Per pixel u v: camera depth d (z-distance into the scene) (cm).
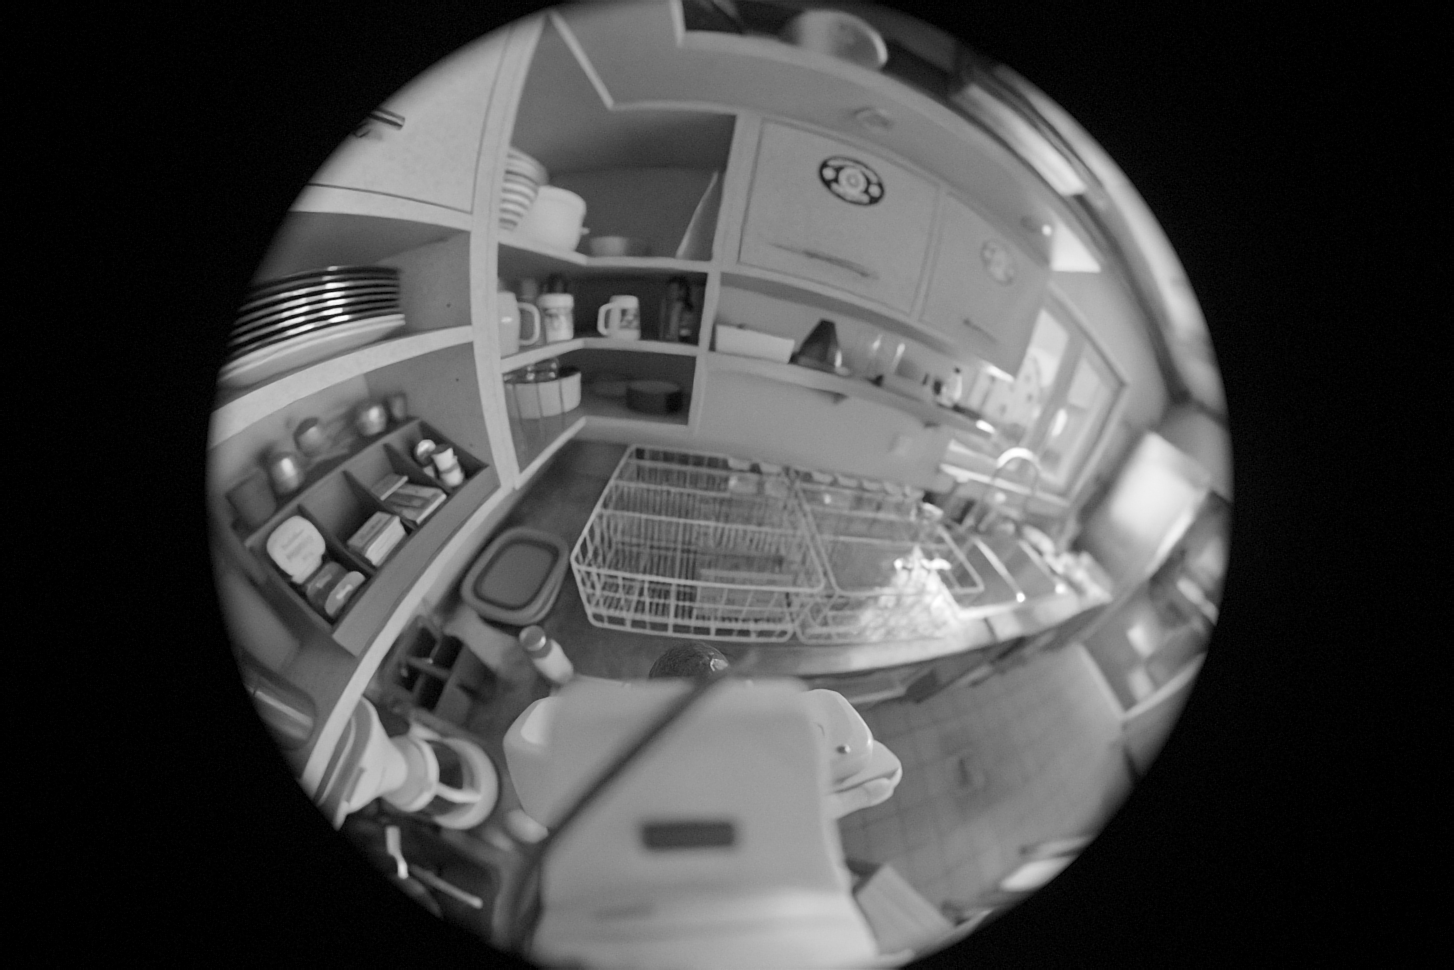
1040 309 40.7
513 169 17.4
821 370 59.3
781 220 39.8
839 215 38.2
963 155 19.6
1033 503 117.4
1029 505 118.2
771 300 73.0
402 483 24.4
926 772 81.6
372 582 14.2
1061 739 69.8
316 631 9.6
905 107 15.4
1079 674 106.5
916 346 77.6
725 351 56.1
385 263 15.2
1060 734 73.0
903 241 39.5
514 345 33.1
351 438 19.5
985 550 101.6
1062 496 123.9
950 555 116.2
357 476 18.6
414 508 22.4
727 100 23.6
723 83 19.2
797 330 77.8
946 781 74.9
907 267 42.6
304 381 6.4
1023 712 96.4
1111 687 82.8
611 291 69.7
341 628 9.9
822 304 63.9
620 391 76.2
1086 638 136.4
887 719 110.0
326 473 14.2
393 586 16.6
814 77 15.1
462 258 18.0
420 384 25.5
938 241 38.2
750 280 51.9
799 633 61.9
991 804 55.9
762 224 40.4
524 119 20.8
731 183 35.6
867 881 19.1
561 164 41.5
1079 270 44.7
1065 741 67.2
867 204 35.9
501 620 49.0
